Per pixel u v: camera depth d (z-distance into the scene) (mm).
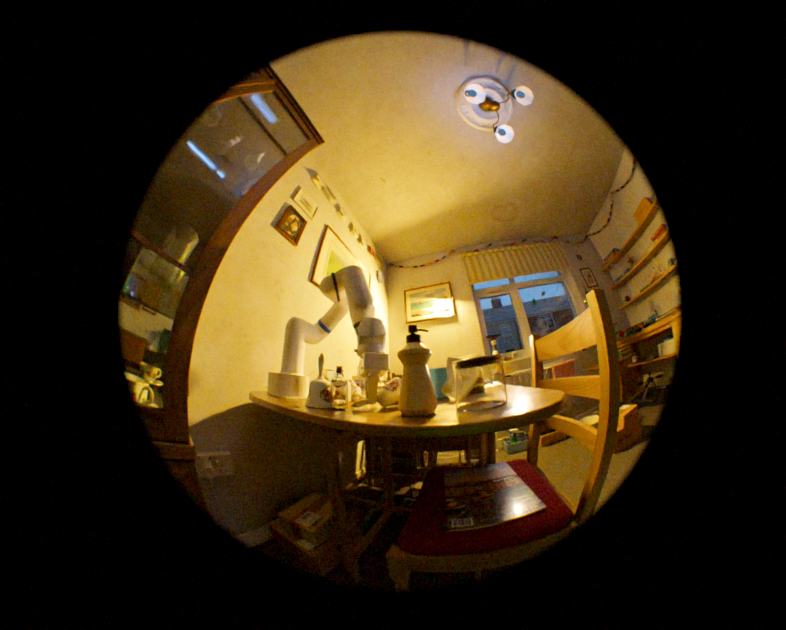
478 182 1249
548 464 605
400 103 628
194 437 184
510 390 389
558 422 283
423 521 183
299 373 485
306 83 348
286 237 755
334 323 648
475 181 1244
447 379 482
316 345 902
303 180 871
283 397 391
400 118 746
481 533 115
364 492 722
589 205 1069
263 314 605
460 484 305
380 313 1898
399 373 1814
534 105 401
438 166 1140
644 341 623
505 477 277
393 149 996
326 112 621
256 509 216
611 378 132
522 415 163
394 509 443
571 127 400
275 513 269
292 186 778
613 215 841
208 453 197
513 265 1746
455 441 862
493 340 1608
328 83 400
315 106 550
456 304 1889
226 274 440
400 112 698
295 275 819
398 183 1308
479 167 1101
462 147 947
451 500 241
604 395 136
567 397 1030
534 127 589
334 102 559
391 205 1539
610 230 992
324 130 759
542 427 1078
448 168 1151
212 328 371
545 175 985
